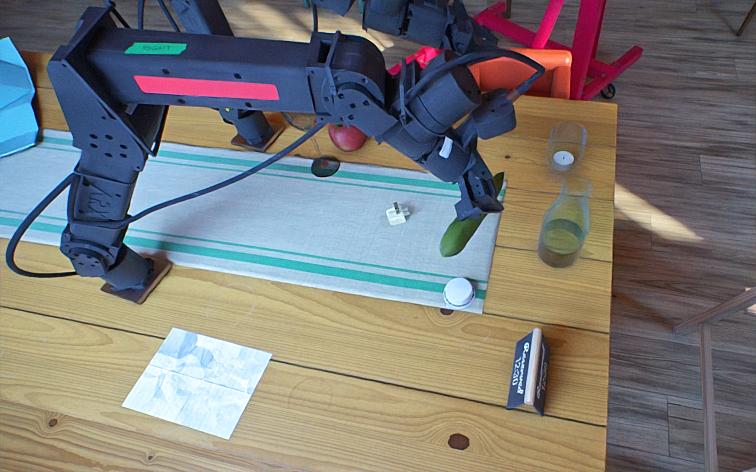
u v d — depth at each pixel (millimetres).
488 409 554
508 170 771
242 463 817
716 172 1723
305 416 561
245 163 813
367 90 390
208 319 643
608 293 632
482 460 523
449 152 478
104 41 357
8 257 463
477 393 565
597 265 658
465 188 501
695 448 1200
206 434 556
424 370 585
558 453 522
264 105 397
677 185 1698
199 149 840
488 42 588
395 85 421
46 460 839
